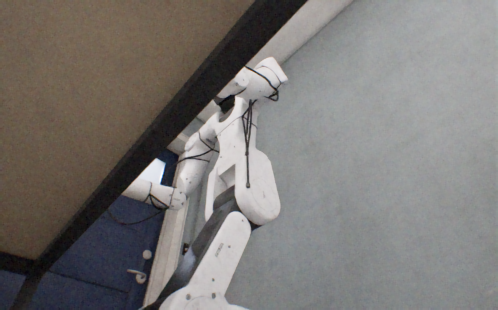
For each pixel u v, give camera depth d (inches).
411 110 48.76
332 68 72.12
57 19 17.10
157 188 45.06
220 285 25.71
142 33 17.66
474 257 32.71
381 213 43.53
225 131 44.10
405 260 37.84
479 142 38.38
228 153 41.00
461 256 33.64
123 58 18.81
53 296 57.79
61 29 17.51
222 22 17.18
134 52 18.52
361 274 41.16
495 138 37.20
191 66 19.19
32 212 31.45
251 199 32.97
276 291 50.61
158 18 17.03
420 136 45.14
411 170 43.43
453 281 33.02
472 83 43.20
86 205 27.93
